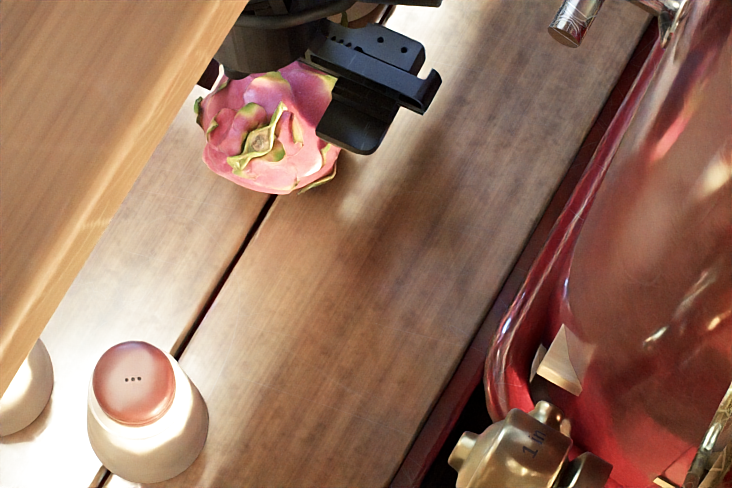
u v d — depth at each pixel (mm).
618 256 715
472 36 1146
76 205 398
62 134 401
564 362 842
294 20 898
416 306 1107
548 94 1139
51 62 404
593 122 1137
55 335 1097
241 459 1083
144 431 1001
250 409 1090
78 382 1091
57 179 398
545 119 1135
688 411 737
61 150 400
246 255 1111
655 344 711
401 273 1111
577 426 877
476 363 1114
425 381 1097
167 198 1118
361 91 977
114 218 1114
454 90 1138
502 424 781
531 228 1120
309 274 1109
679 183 610
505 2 1152
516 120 1135
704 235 605
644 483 861
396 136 1130
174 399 996
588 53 1146
